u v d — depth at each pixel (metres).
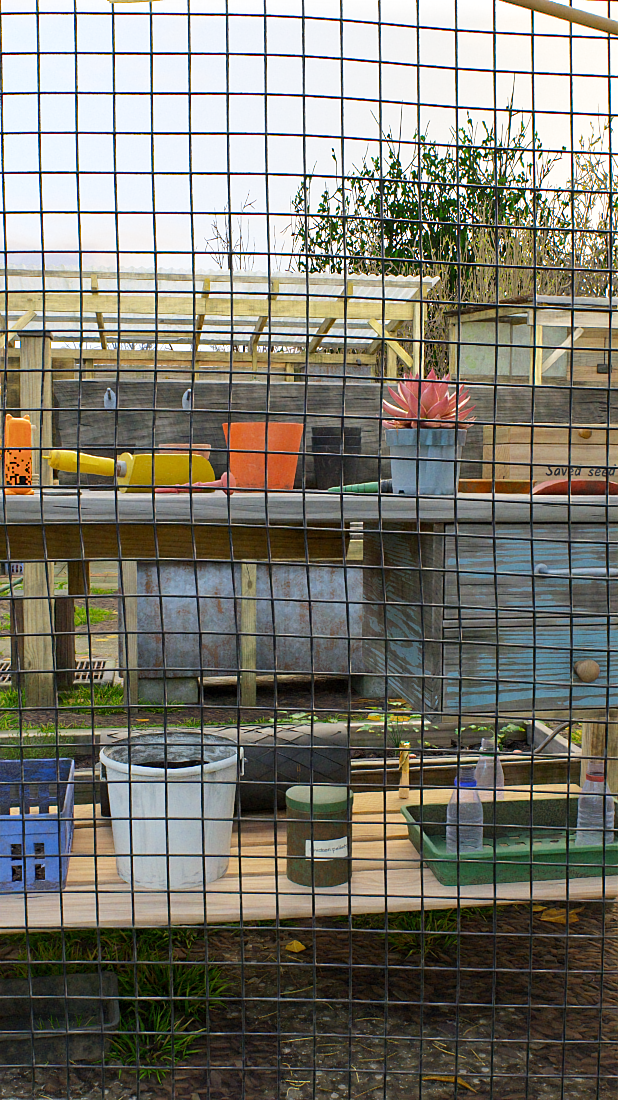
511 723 2.376
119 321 0.512
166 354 10.238
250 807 1.869
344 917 2.010
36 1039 1.498
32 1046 0.541
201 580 3.826
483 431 1.951
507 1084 1.461
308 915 1.494
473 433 1.999
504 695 1.506
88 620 0.522
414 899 1.518
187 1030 1.603
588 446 1.860
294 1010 1.665
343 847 1.564
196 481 1.626
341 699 3.951
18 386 3.765
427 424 1.491
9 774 1.796
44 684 3.759
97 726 3.506
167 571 3.805
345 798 1.566
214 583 3.834
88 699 3.926
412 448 1.502
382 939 1.923
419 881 1.578
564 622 1.511
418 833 1.642
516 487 1.676
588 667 1.486
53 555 1.879
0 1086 1.447
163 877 1.541
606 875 1.599
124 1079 1.470
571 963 1.827
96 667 4.412
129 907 1.478
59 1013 1.642
